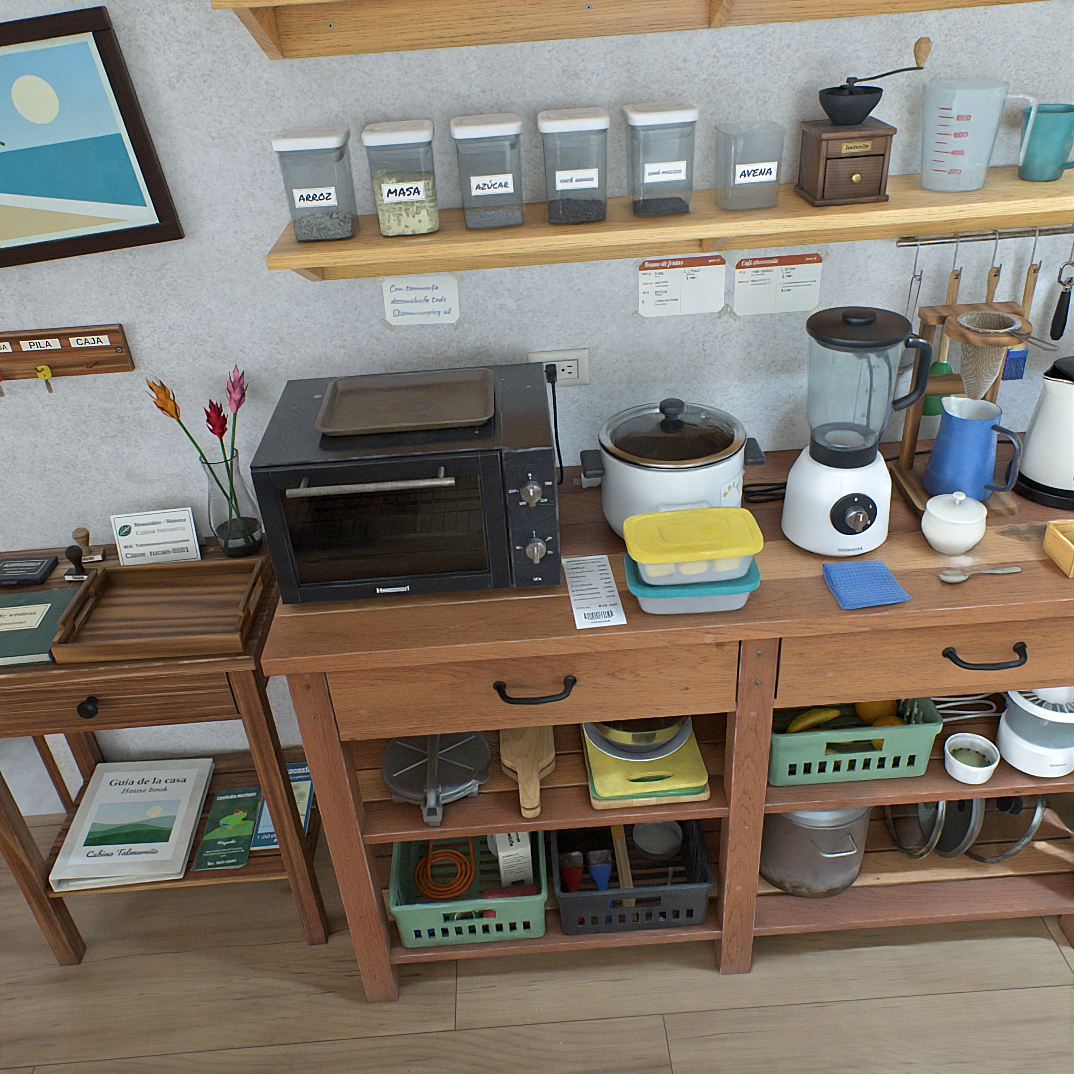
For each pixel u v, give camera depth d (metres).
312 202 1.442
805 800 1.682
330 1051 1.840
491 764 1.800
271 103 1.521
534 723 1.551
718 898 1.865
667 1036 1.824
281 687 2.143
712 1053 1.792
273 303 1.688
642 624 1.434
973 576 1.486
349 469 1.377
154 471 1.849
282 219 1.614
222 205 1.598
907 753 1.677
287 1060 1.831
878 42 1.514
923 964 1.917
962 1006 1.840
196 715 1.686
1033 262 1.710
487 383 1.547
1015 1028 1.800
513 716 1.533
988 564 1.510
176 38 1.469
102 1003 1.955
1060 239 1.690
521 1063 1.797
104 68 1.462
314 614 1.510
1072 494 1.623
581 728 1.843
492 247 1.433
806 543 1.552
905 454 1.724
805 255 1.684
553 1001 1.896
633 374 1.787
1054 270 1.719
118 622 1.680
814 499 1.511
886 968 1.914
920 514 1.632
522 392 1.543
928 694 1.555
